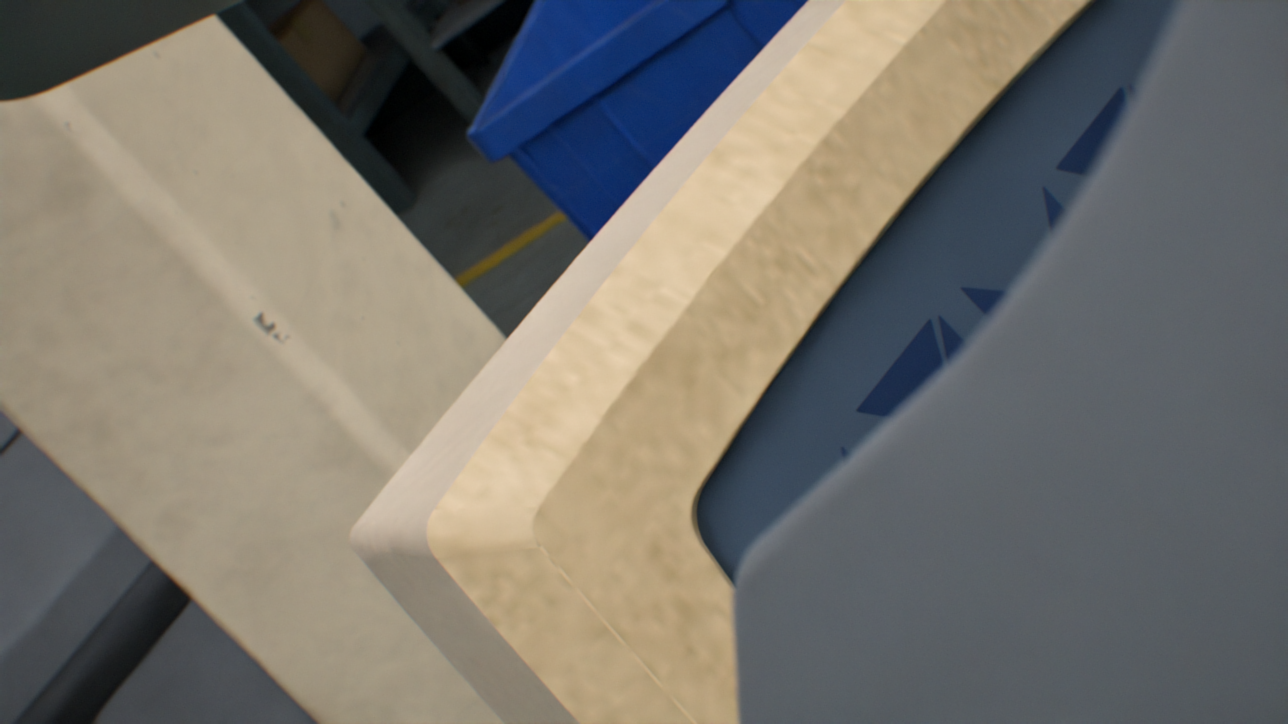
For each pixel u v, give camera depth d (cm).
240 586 36.2
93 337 34.1
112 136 32.5
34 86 9.6
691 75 181.2
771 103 19.7
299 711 120.5
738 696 6.4
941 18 20.0
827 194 19.3
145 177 32.7
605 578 18.0
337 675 36.8
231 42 36.2
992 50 20.2
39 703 111.7
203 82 35.0
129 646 114.7
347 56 463.9
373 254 36.5
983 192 20.2
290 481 34.9
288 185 35.5
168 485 35.3
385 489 19.6
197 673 117.4
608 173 187.1
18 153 32.6
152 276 33.3
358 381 34.4
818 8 21.2
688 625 18.2
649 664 18.0
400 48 463.7
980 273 20.0
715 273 18.8
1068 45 20.8
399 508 18.8
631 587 18.0
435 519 18.0
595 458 18.1
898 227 19.8
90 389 34.6
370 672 36.6
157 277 33.3
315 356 33.9
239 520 35.4
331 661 36.7
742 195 19.2
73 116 32.2
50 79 9.7
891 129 19.7
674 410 18.4
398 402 35.0
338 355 34.3
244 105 35.6
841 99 19.6
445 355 36.7
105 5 9.3
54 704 111.9
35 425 35.1
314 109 428.7
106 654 113.9
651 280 18.8
